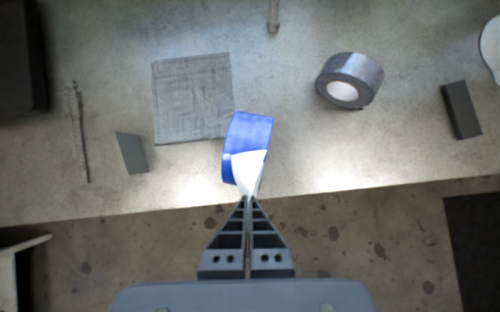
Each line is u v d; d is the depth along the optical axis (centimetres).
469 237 116.5
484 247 115.7
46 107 38.9
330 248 121.5
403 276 118.2
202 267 8.9
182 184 37.2
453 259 116.9
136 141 36.9
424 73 35.4
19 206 39.0
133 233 129.5
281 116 36.6
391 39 36.0
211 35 38.1
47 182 38.9
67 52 39.8
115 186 38.0
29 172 39.2
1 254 106.9
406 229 119.3
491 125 34.3
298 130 36.3
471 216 117.0
